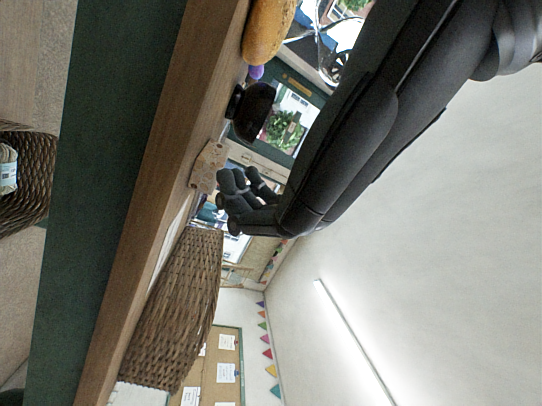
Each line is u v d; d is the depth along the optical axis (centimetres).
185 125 11.8
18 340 109.7
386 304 126.7
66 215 16.8
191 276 36.5
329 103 6.3
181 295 32.9
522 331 76.5
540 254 79.6
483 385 80.0
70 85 13.3
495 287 87.2
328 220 9.7
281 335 214.4
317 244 217.9
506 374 76.1
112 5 12.1
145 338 30.1
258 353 203.4
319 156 6.6
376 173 8.0
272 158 222.2
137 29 12.8
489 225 96.6
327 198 7.3
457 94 137.1
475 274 94.5
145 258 15.2
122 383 136.5
